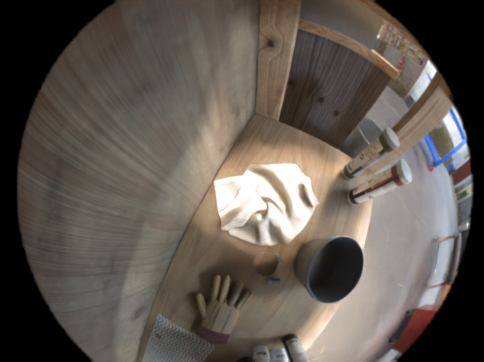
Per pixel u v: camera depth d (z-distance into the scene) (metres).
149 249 0.236
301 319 0.282
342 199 0.390
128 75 0.075
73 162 0.059
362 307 0.430
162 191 0.224
